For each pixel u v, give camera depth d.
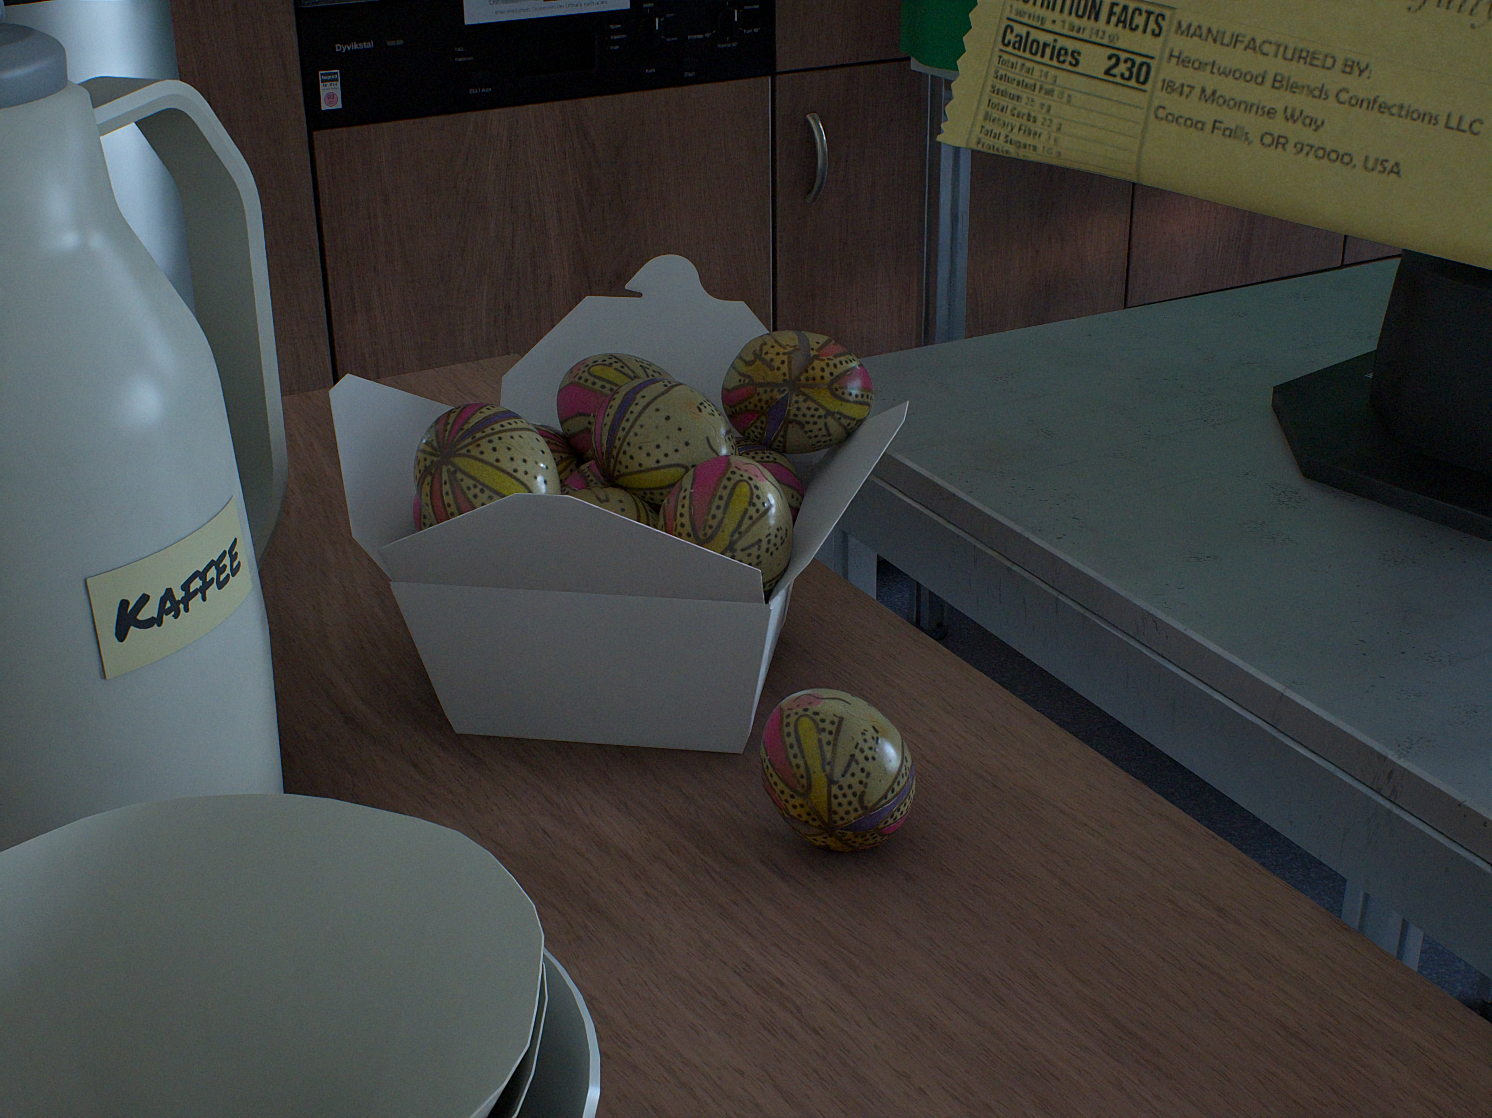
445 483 0.578
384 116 2.107
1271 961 0.526
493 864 0.353
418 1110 0.355
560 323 0.718
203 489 0.494
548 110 2.206
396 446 0.657
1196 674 0.638
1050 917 0.547
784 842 0.585
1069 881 0.563
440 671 0.631
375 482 0.633
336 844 0.372
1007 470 0.771
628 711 0.629
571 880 0.567
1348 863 0.592
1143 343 0.919
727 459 0.592
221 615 0.504
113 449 0.463
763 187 2.391
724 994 0.516
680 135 2.305
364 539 0.609
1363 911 1.245
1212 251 2.822
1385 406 0.785
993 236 2.604
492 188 2.206
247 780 0.528
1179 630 0.642
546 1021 0.353
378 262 2.169
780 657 0.697
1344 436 0.777
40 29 0.625
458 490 0.576
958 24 2.189
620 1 2.196
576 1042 0.340
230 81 2.009
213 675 0.504
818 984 0.520
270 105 2.040
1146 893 0.557
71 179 0.461
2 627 0.458
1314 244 2.927
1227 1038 0.496
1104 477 0.763
